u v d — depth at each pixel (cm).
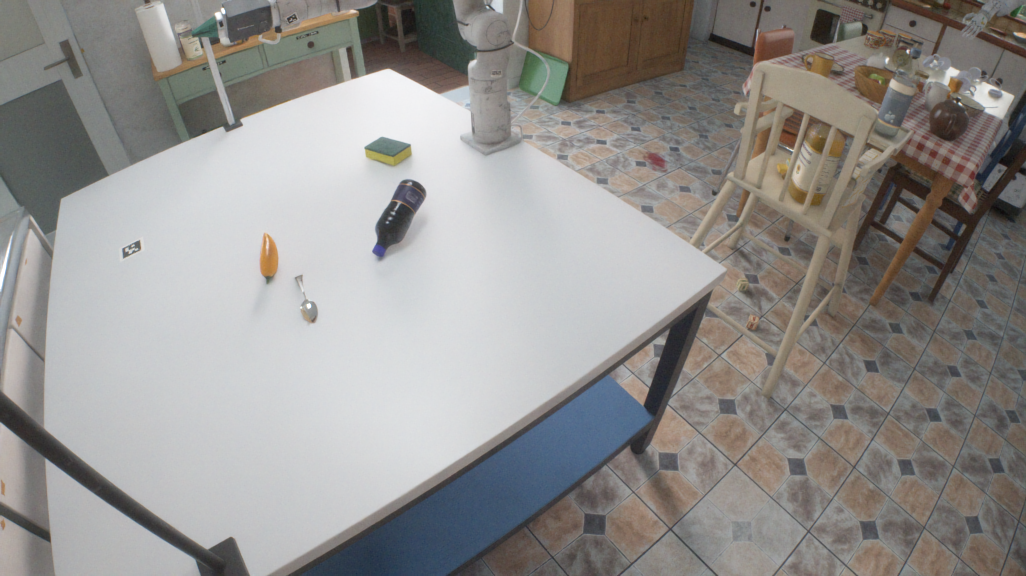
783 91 112.0
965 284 186.1
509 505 108.0
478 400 71.7
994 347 158.6
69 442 64.4
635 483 133.9
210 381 74.1
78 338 80.8
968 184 122.2
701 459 137.8
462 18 103.4
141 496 59.1
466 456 65.7
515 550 121.7
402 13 405.0
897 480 125.3
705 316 178.2
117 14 166.7
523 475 113.3
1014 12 239.6
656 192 236.3
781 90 112.3
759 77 114.4
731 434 143.0
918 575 103.9
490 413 70.1
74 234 106.9
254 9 70.6
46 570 55.4
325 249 97.1
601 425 122.2
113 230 106.8
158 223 107.4
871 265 196.6
